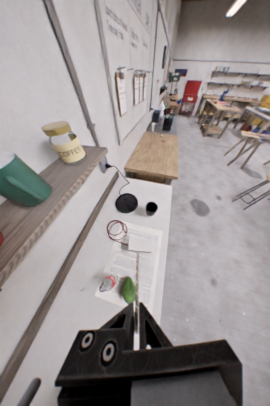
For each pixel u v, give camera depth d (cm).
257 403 63.6
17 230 17.0
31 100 22.0
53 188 23.3
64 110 30.1
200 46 353.3
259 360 75.2
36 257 31.4
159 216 64.6
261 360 75.1
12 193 15.8
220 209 167.7
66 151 24.6
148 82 109.9
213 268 117.0
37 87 22.4
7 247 15.3
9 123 19.5
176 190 193.3
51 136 21.4
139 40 64.5
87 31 30.3
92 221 59.2
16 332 28.6
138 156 110.7
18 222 18.0
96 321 36.6
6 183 14.4
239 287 105.3
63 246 42.5
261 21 283.8
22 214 19.0
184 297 101.7
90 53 33.5
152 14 79.4
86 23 29.2
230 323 89.0
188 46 360.4
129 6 45.2
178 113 551.8
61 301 39.9
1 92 17.4
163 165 100.7
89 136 43.9
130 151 109.2
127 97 67.8
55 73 25.1
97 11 30.8
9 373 26.5
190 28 327.9
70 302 39.8
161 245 54.1
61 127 21.0
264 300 97.9
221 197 183.6
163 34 136.2
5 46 16.4
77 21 26.6
